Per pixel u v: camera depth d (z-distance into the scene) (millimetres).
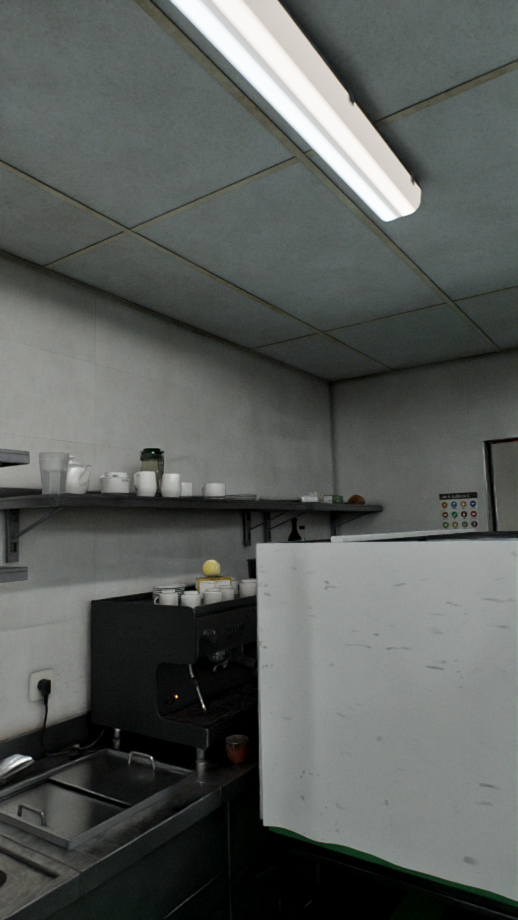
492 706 1327
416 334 2922
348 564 1551
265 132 1398
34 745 1863
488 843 1308
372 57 1183
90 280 2188
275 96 1159
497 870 1293
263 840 1803
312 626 1586
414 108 1328
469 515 3288
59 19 1075
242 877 1706
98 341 2263
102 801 1560
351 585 1542
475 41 1151
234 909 1665
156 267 2096
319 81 1142
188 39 1122
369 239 1936
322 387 3759
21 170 1517
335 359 3319
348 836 1497
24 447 1958
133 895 1377
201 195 1654
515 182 1635
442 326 2814
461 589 1381
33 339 2024
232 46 1036
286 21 1035
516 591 1316
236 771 1733
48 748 1902
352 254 2040
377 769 1463
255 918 1738
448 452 3384
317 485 3588
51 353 2080
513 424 3199
